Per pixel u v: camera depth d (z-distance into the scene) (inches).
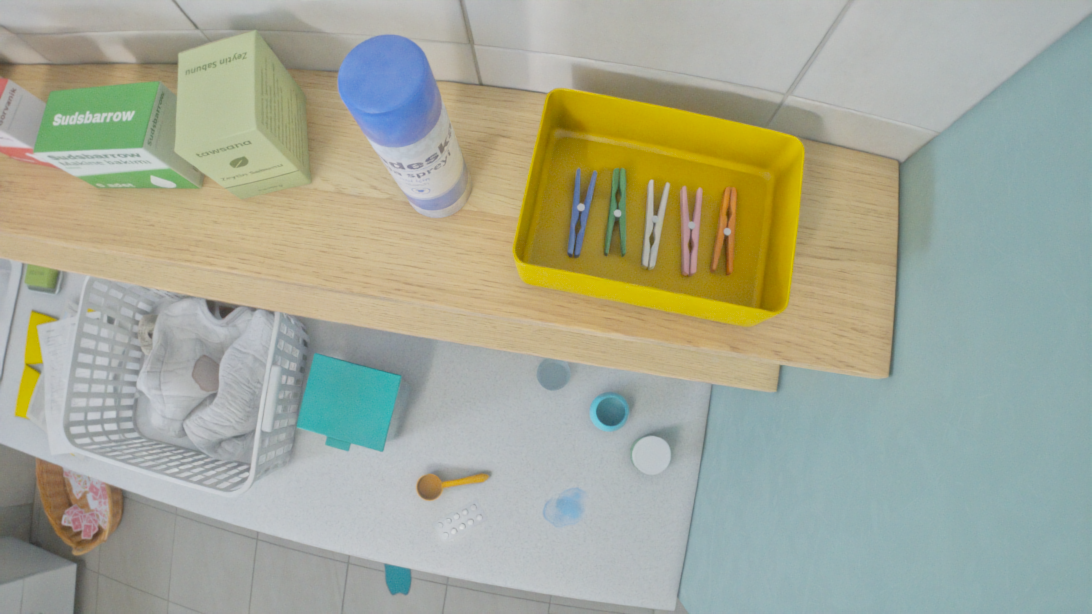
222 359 45.03
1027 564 11.71
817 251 21.30
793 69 17.94
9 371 49.51
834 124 20.57
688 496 47.06
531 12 17.62
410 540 46.92
